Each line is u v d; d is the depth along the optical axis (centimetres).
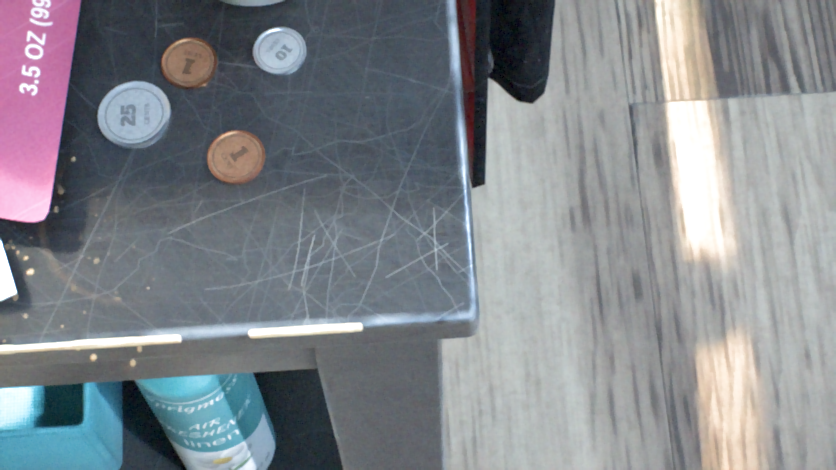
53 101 51.9
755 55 115.7
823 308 107.8
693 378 106.1
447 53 53.4
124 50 53.8
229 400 75.2
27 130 51.4
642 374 106.3
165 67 53.4
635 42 116.4
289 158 52.0
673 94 114.6
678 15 117.2
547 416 105.3
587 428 104.9
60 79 52.2
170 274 50.5
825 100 114.1
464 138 52.3
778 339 107.0
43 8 53.1
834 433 104.3
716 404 105.3
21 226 51.3
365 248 50.7
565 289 108.9
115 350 50.3
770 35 116.4
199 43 53.7
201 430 76.8
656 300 108.4
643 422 105.0
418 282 50.1
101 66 53.6
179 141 52.4
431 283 50.1
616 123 113.8
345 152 52.0
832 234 110.0
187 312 50.0
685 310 108.0
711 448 104.2
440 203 51.2
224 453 80.9
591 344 107.2
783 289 108.4
